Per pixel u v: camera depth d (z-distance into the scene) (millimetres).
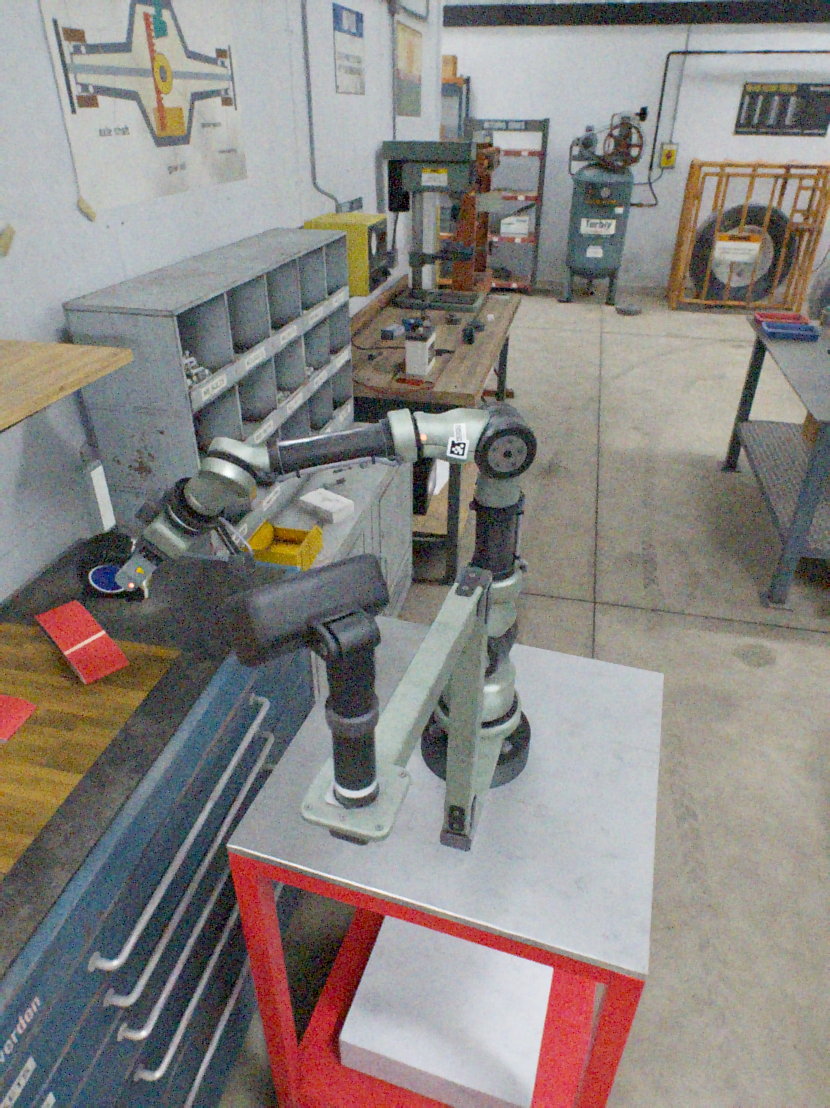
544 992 1443
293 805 1048
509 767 1068
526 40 7494
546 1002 1427
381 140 3673
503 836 1006
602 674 1297
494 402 856
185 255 2018
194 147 1993
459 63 7723
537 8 7323
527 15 7369
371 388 2806
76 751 1076
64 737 1100
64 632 1275
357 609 435
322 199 2978
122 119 1681
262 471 807
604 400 5337
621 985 873
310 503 2106
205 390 1602
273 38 2378
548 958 895
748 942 1863
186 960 1205
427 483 3270
